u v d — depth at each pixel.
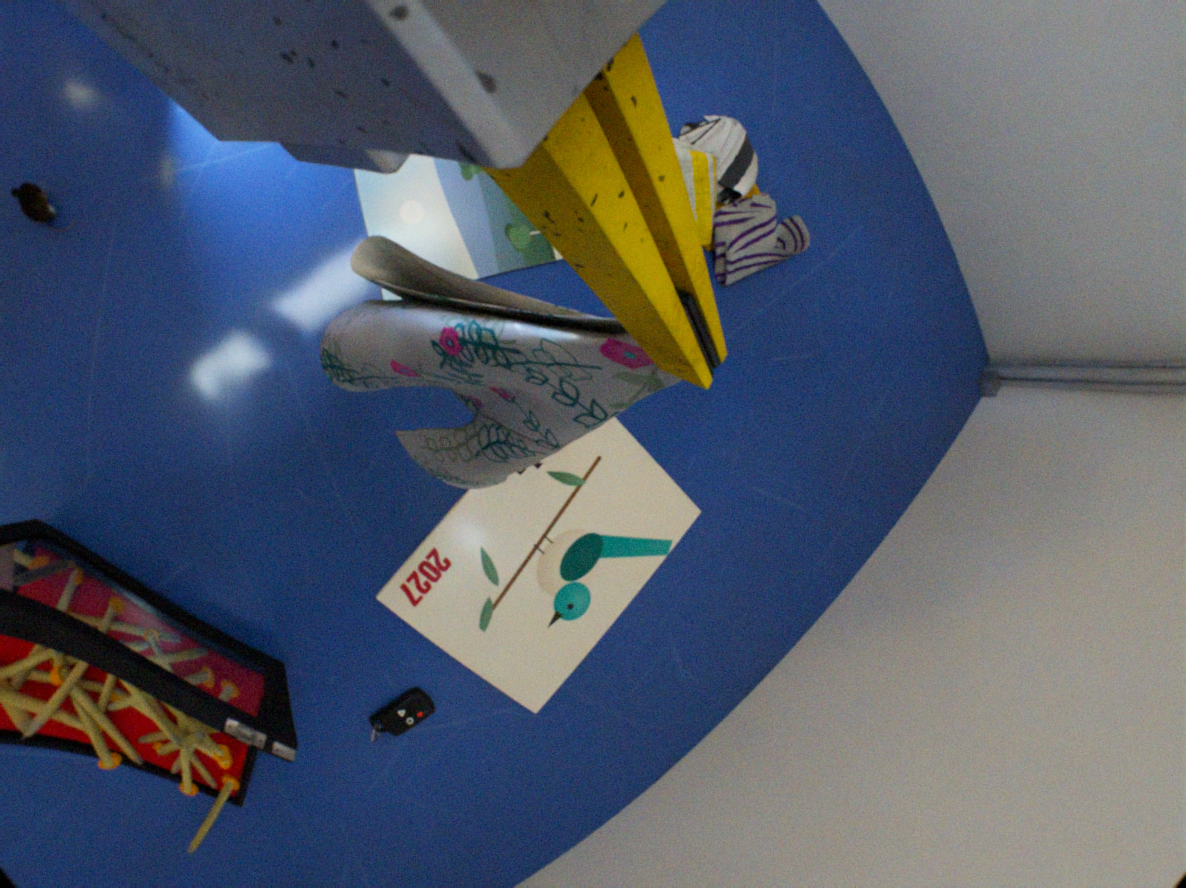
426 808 0.592
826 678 0.729
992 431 0.917
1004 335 0.961
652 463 0.684
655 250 0.102
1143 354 0.684
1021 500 0.746
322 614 0.542
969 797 0.436
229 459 0.496
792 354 0.776
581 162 0.076
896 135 0.877
